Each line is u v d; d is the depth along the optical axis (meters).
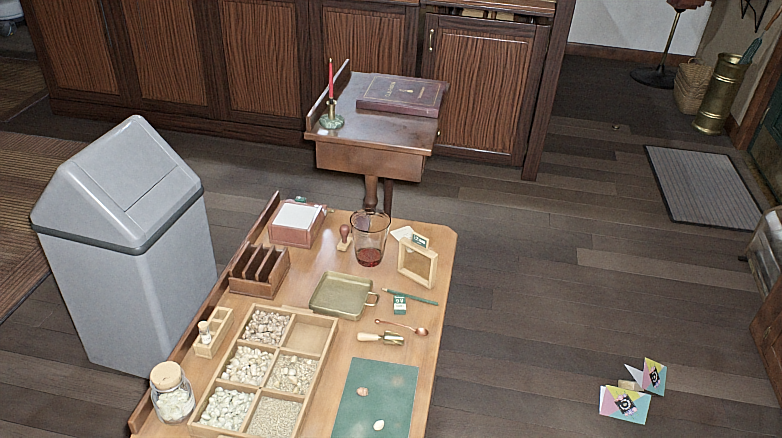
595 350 2.198
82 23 3.126
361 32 2.861
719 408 2.007
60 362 2.042
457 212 2.881
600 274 2.553
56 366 2.026
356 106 1.691
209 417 1.008
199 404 1.013
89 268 1.711
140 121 1.747
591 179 3.187
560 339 2.236
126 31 3.101
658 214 2.945
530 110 2.925
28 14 3.153
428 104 1.674
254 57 3.051
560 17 2.617
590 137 3.583
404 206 2.902
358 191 2.991
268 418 1.020
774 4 3.344
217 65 3.116
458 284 2.461
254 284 1.255
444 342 2.199
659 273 2.575
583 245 2.713
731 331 2.307
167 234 1.721
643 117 3.847
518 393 2.025
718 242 2.777
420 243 1.288
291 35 2.940
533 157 3.053
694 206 3.008
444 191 3.026
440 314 1.264
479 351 2.171
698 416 1.977
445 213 2.869
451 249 1.445
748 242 2.633
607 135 3.615
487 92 2.917
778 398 1.961
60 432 1.823
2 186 2.880
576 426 1.927
